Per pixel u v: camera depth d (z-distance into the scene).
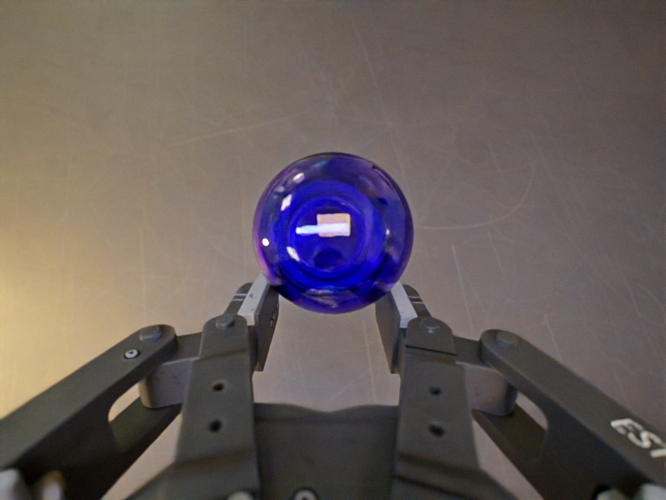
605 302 0.322
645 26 0.412
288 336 0.324
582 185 0.357
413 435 0.050
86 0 0.457
